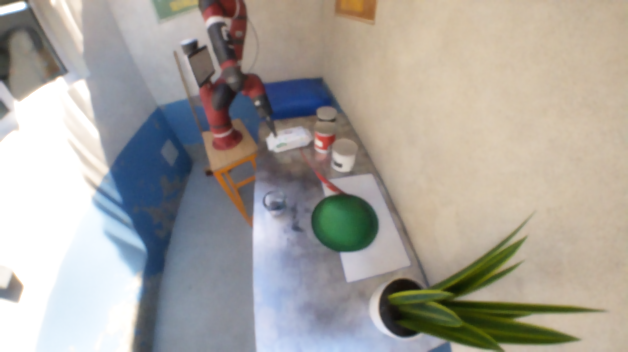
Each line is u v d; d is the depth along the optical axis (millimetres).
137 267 974
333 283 493
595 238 91
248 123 1823
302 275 511
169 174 1563
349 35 793
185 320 1003
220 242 1425
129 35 905
